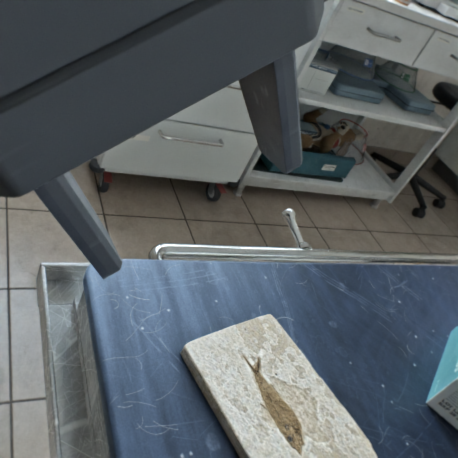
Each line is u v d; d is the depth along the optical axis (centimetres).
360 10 147.8
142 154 153.8
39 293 40.3
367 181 218.9
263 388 33.9
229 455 30.3
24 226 140.3
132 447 28.5
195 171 165.7
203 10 11.2
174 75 11.9
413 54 166.2
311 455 31.2
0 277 124.2
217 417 31.9
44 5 9.9
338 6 144.9
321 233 194.6
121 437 28.7
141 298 37.3
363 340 42.7
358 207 222.6
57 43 10.5
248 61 12.6
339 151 211.2
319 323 42.4
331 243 191.7
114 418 29.5
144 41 11.0
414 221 232.3
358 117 245.0
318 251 58.1
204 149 160.0
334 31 150.3
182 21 11.2
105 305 35.6
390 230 217.1
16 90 10.6
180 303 38.3
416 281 53.0
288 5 12.2
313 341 40.4
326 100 172.9
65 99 11.0
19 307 119.6
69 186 14.0
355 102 183.2
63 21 10.3
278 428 31.9
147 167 158.1
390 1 147.9
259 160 196.1
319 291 45.7
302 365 36.7
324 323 42.6
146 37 11.0
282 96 15.5
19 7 9.7
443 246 223.7
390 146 270.2
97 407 32.8
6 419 98.9
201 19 11.3
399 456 34.8
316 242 188.5
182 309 37.9
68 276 43.0
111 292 36.7
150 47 11.2
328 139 197.8
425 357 44.0
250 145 164.9
